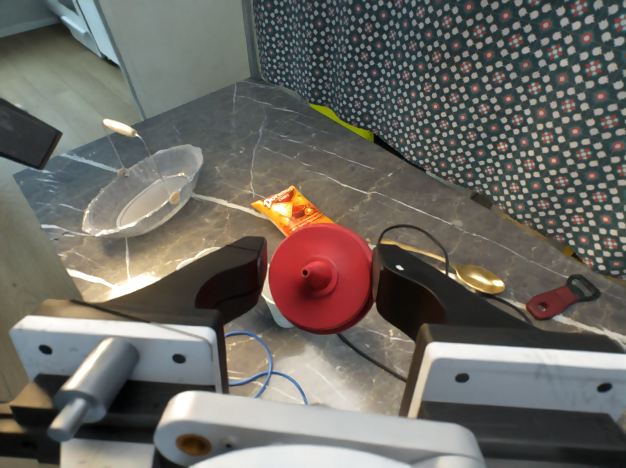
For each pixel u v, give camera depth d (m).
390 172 0.824
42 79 2.570
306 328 0.155
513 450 0.067
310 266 0.117
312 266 0.119
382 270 0.125
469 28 0.593
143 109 1.483
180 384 0.074
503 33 0.566
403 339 0.559
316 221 0.649
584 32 0.495
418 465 0.053
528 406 0.072
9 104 0.127
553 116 0.576
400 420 0.056
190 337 0.069
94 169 0.825
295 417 0.054
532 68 0.571
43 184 0.790
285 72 1.043
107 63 2.743
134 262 0.653
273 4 0.917
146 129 0.931
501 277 0.636
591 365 0.067
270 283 0.146
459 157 0.750
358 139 0.908
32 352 0.073
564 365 0.067
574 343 0.072
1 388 1.182
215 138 0.907
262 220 0.723
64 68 2.684
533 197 0.670
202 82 1.582
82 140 2.089
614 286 0.626
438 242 0.673
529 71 0.576
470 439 0.056
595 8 0.474
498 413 0.071
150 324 0.072
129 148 0.878
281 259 0.147
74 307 0.076
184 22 1.376
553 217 0.668
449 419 0.069
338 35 0.827
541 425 0.069
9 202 1.751
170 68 1.450
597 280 0.634
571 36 0.511
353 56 0.817
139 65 1.365
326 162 0.847
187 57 1.468
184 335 0.070
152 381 0.075
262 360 0.536
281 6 0.910
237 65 1.644
